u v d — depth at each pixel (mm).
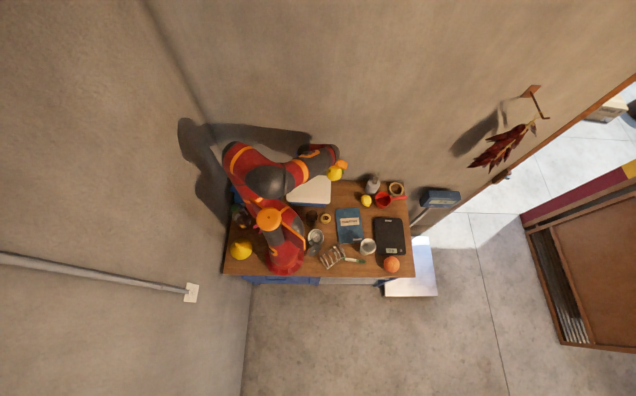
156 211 766
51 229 448
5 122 372
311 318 2025
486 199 2579
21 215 399
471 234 2407
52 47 436
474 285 2205
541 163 2820
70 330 489
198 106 1022
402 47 790
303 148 1094
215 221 1253
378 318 2052
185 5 681
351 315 2051
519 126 965
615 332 1665
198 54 816
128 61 623
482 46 781
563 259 2035
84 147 511
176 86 851
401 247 1414
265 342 1934
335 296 2106
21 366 402
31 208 413
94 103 530
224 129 1160
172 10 692
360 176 1552
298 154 1105
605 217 1755
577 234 1947
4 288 377
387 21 718
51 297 450
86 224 521
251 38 768
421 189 1705
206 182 1131
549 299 2145
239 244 1327
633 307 1574
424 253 2222
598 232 1797
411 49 796
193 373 1039
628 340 1591
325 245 1413
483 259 2309
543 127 1119
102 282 566
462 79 896
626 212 1632
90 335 536
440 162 1398
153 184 747
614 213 1700
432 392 1854
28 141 405
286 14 704
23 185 400
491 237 2406
